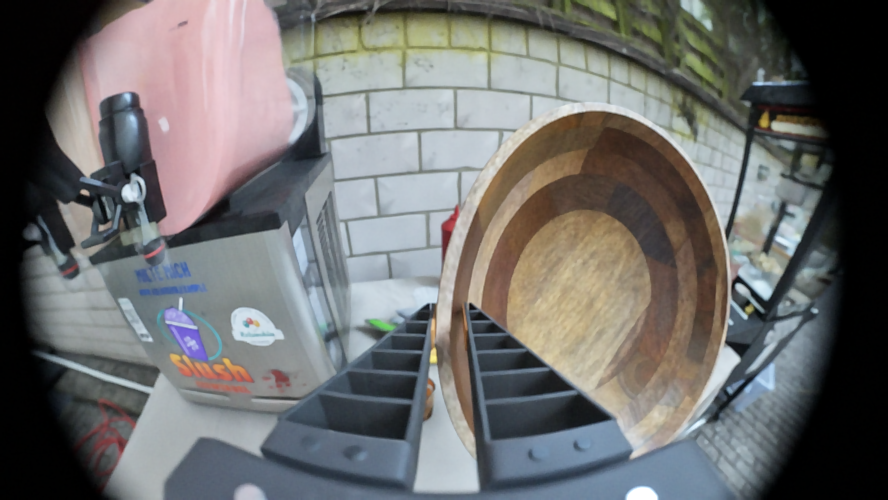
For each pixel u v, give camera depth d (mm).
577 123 164
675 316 209
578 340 235
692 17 639
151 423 295
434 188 843
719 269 166
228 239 253
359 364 93
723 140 958
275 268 282
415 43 624
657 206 212
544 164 190
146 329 274
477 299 190
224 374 345
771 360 471
